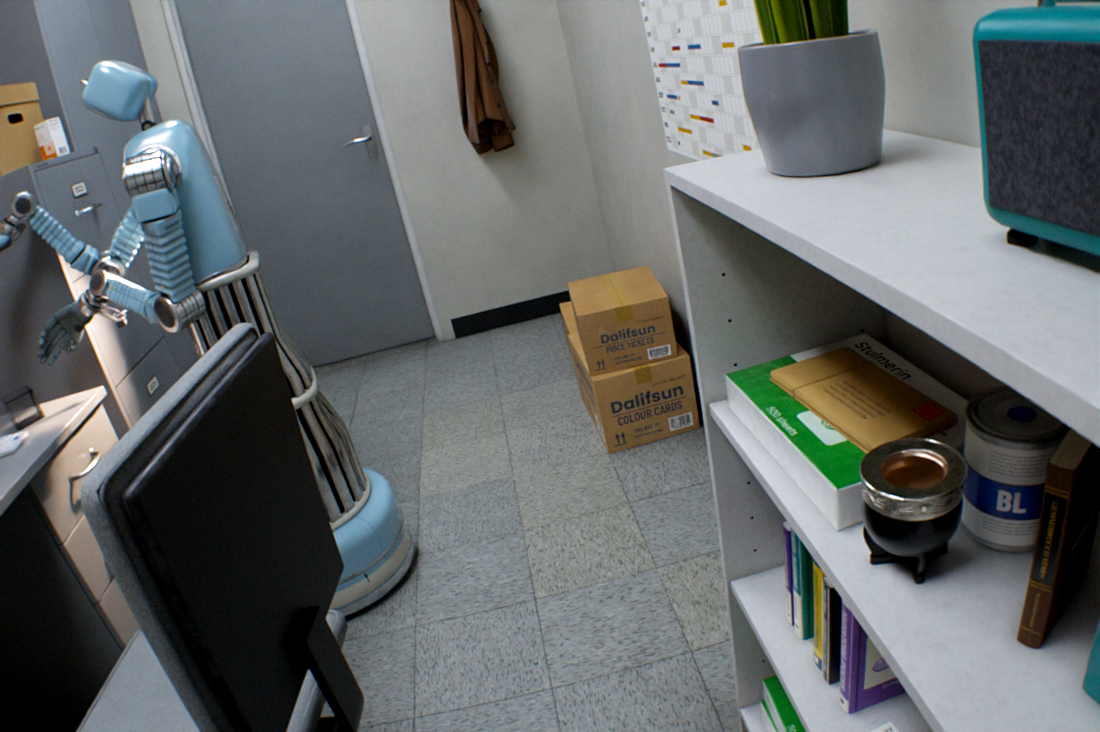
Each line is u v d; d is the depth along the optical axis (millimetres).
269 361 935
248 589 787
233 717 711
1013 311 358
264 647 799
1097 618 507
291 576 910
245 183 3274
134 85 1414
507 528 2093
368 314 3589
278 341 1718
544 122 3293
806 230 556
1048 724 438
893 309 429
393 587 1939
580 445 2436
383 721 1498
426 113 3208
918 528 578
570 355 3128
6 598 1420
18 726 1578
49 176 1727
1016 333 336
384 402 3086
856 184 656
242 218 3331
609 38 2315
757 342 981
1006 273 404
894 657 545
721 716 1343
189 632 660
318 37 3085
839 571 655
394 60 3102
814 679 908
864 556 664
